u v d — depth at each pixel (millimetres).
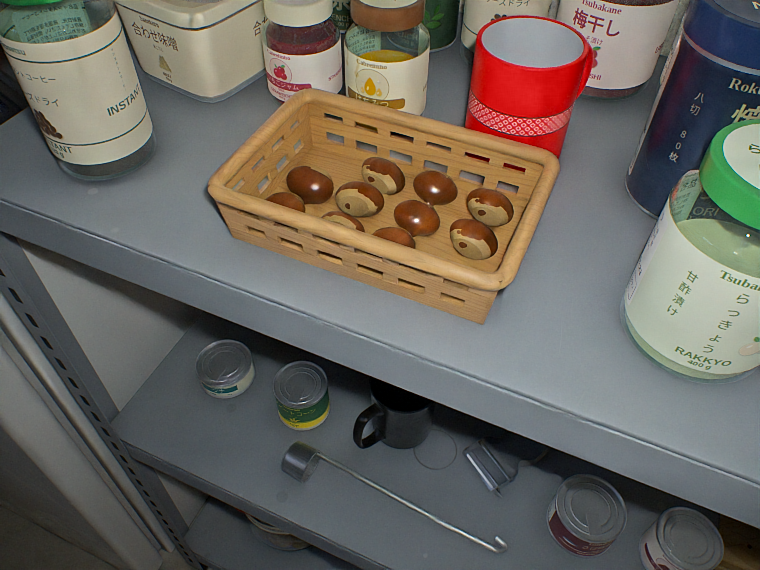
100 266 478
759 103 378
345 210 447
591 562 712
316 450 762
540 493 764
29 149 513
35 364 707
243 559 1116
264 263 432
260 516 771
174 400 844
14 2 387
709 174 306
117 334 821
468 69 604
